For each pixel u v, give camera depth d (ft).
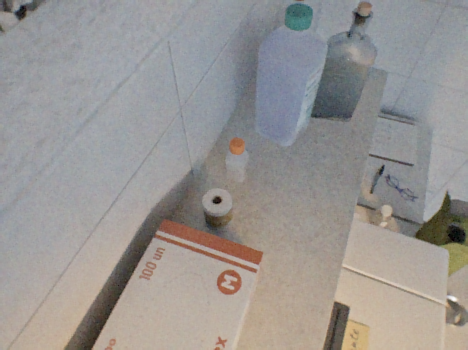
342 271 1.986
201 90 1.501
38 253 0.858
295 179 1.791
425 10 3.857
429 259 2.040
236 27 1.667
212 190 1.521
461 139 4.975
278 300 1.440
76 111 0.834
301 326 1.384
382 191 4.094
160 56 1.102
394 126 4.683
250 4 1.753
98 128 0.924
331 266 1.528
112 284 1.297
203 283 1.197
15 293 0.826
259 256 1.255
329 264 1.533
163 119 1.253
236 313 1.143
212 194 1.509
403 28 4.097
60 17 0.703
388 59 4.465
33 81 0.691
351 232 2.128
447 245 2.913
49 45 0.700
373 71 2.301
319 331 1.375
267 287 1.469
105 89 0.909
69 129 0.831
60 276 0.979
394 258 2.039
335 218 1.665
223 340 1.096
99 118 0.915
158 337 1.099
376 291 1.926
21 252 0.802
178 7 1.121
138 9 0.932
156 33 1.049
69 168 0.867
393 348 1.761
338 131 1.990
